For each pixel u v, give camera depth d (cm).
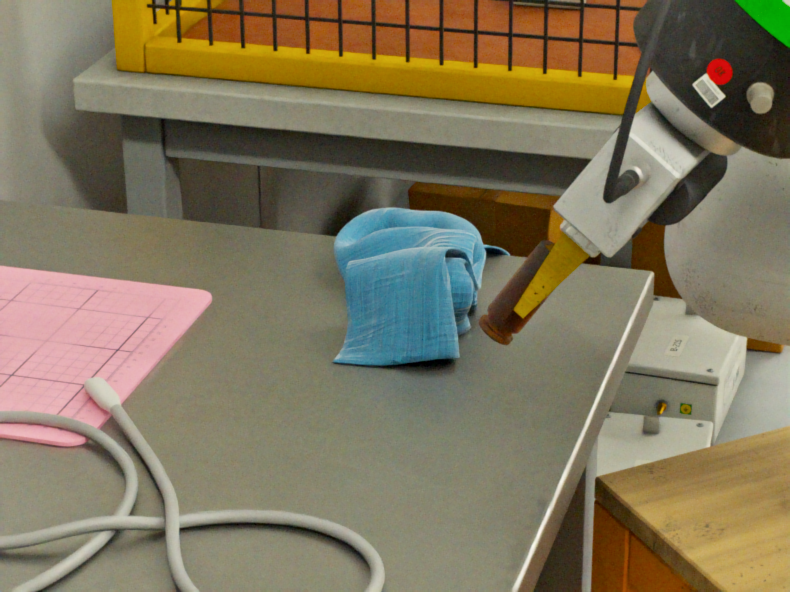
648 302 138.0
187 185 221.2
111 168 200.8
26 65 180.1
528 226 260.5
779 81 87.1
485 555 106.6
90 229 147.1
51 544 108.0
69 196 192.0
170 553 105.3
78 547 107.7
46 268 140.8
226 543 107.9
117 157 201.9
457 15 189.7
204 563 106.2
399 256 128.8
